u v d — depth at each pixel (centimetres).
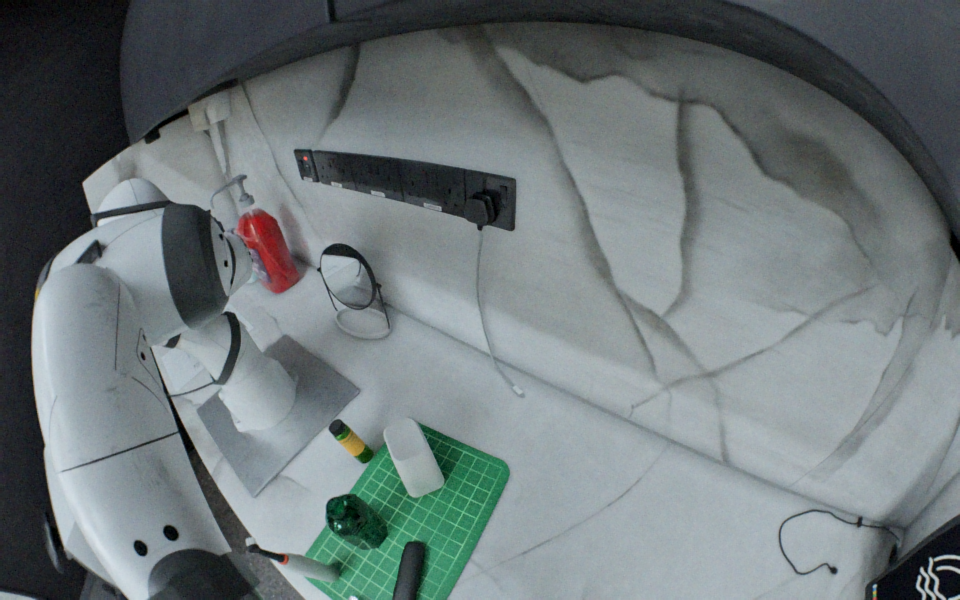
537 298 57.5
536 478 55.4
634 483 53.1
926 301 14.1
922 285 14.4
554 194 43.8
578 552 45.3
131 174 77.1
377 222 70.6
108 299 10.6
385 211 66.7
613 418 63.2
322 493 53.0
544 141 39.8
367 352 78.0
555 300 55.4
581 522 49.0
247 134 82.1
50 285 6.8
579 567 43.5
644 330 48.3
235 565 10.0
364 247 79.8
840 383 30.6
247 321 87.1
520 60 34.3
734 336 39.3
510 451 59.5
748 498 47.0
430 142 49.7
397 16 21.2
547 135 39.0
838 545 31.1
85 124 44.1
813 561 32.0
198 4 8.2
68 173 46.1
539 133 39.4
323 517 49.7
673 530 45.8
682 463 54.6
